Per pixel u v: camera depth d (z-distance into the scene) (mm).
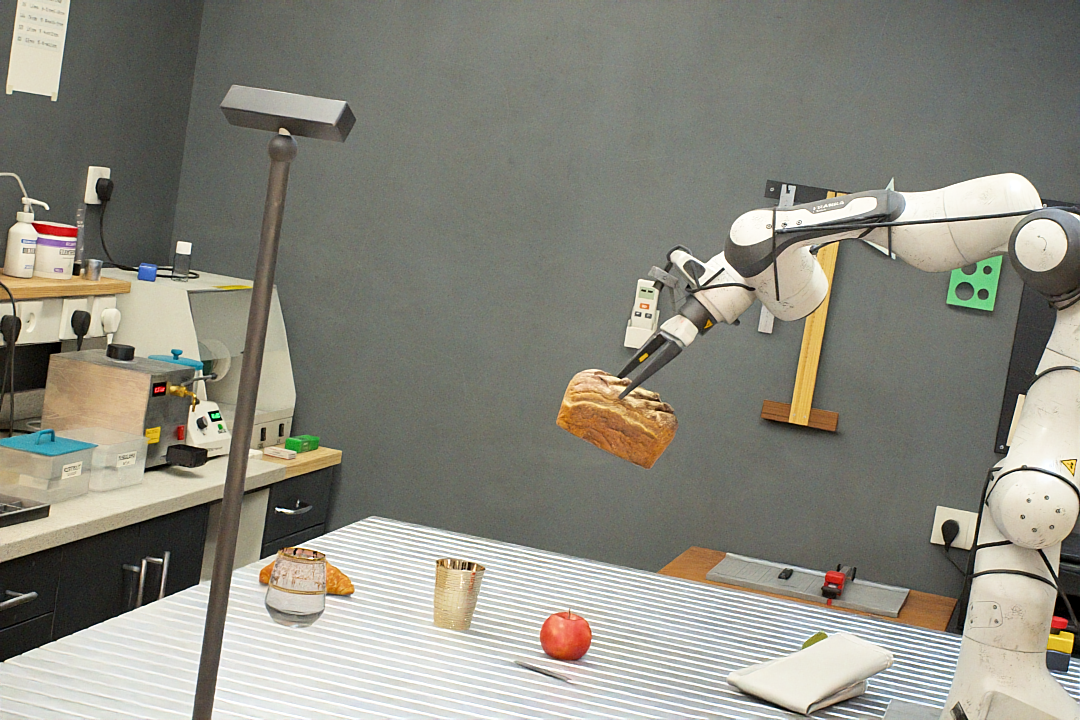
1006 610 2712
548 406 4799
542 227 4780
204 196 4992
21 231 4093
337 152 4898
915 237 2796
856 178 4589
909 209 2801
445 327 4853
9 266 4101
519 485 4827
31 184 4320
